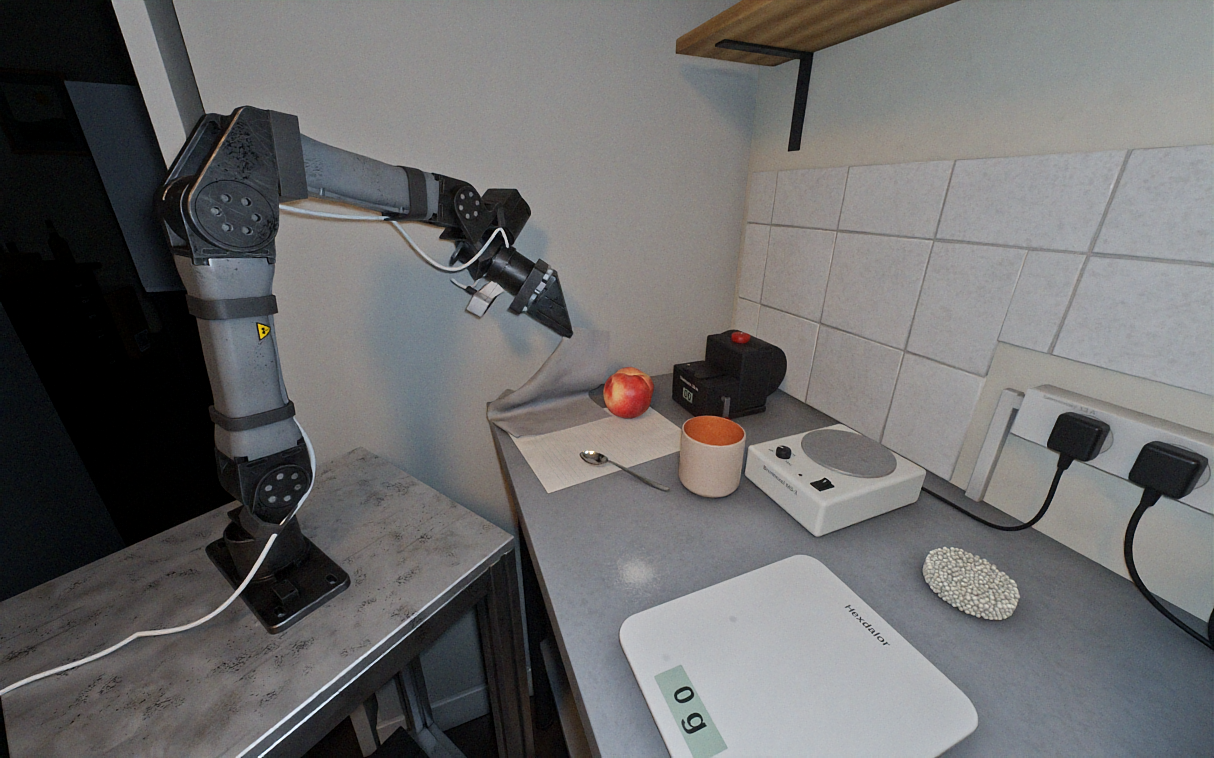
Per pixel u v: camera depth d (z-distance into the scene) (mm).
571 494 564
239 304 394
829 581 417
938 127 551
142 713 356
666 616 382
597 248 814
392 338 732
